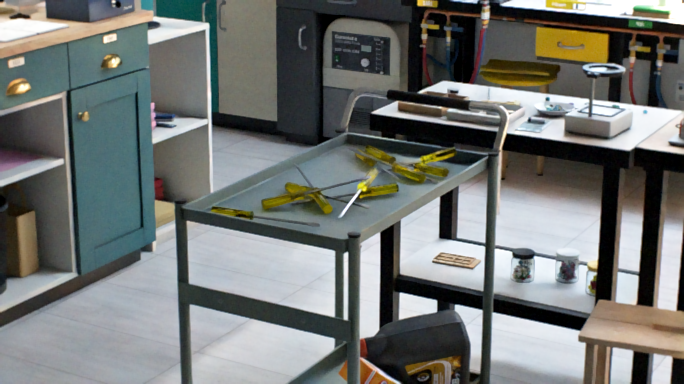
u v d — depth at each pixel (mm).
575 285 3776
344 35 6023
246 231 2688
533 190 5617
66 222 4372
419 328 3155
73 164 4318
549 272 3872
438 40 6317
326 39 6077
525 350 4078
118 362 3986
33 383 3848
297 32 6081
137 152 4599
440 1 5491
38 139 4339
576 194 5567
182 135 5143
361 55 6006
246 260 4810
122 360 3999
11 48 3967
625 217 5285
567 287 3761
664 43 5174
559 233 5101
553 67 5689
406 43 5948
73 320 4285
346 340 2629
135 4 4819
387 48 5930
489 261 3180
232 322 4275
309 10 6021
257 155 6105
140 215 4669
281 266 4754
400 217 2768
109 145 4463
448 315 3191
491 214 3145
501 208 5387
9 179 4102
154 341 4132
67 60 4206
